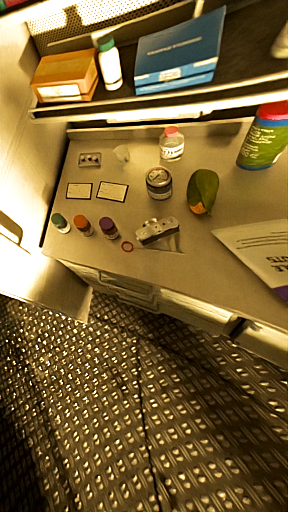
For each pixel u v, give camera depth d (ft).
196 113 2.893
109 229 2.665
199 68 1.788
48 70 2.319
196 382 4.421
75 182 3.455
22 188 2.902
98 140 3.604
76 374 4.973
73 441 4.726
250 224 2.465
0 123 2.484
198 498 4.221
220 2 2.067
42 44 2.872
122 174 3.214
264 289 2.325
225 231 2.494
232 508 4.149
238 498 4.149
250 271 2.383
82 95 2.226
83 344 5.104
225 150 2.861
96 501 4.506
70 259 3.016
